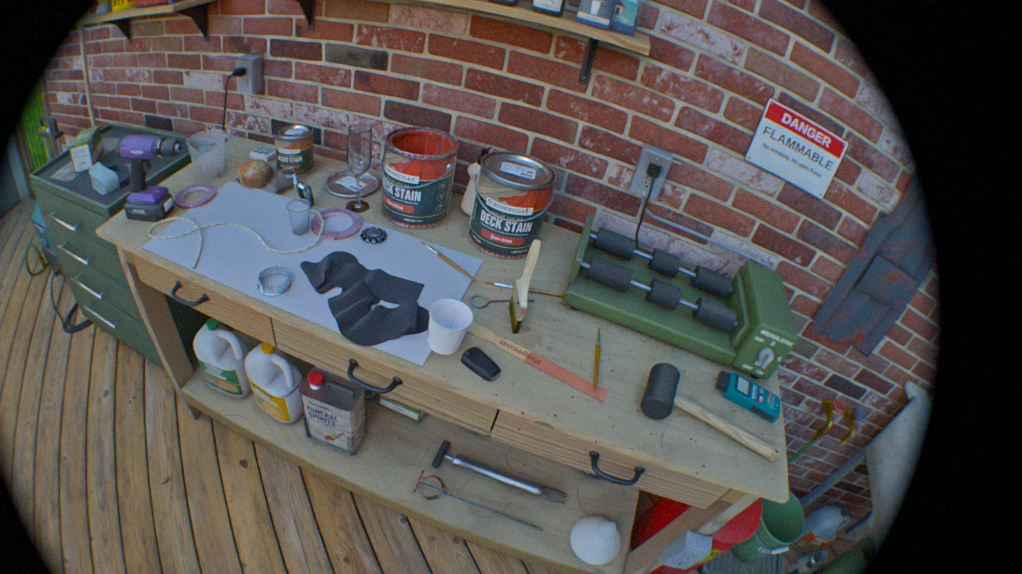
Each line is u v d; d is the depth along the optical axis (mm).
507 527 1303
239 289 890
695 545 883
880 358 1081
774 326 817
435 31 1039
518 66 1032
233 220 1049
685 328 922
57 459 1305
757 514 1171
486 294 982
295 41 1163
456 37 1034
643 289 944
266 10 1116
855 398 1209
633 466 829
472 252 1078
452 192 1259
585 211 1224
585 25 748
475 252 1079
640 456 757
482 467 1401
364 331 844
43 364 1578
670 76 910
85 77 1380
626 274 930
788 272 1081
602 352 909
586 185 1174
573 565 1231
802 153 871
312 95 1269
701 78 885
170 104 1461
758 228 1049
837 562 1229
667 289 916
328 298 896
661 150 1021
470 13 980
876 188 818
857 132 769
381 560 1359
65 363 1617
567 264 1099
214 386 1456
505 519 1321
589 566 1231
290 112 1333
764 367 839
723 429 777
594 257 950
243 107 1374
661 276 1041
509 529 1299
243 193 1136
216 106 1404
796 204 961
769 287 916
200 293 987
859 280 959
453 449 1473
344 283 926
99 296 1329
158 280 1035
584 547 1244
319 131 1347
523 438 887
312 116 1318
